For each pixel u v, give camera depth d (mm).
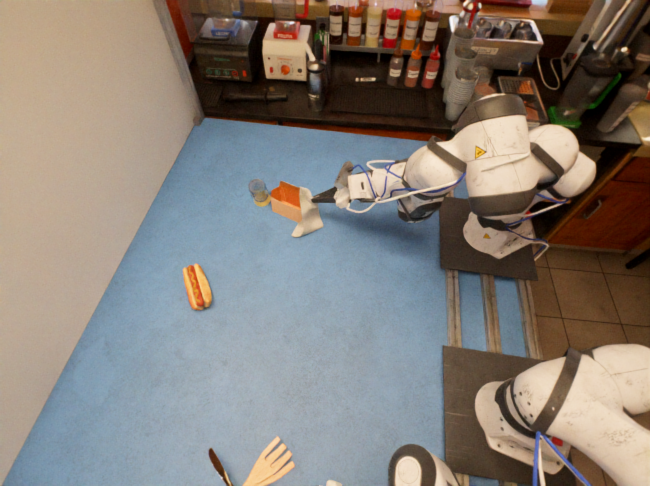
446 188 661
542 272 2152
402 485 601
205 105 1571
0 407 781
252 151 1404
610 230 1985
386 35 1685
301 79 1656
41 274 843
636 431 482
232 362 961
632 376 541
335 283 1092
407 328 1016
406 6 1723
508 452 811
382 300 1063
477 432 841
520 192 586
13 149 735
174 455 843
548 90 1660
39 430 869
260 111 1562
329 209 1248
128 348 980
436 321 1028
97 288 1039
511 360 933
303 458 841
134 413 891
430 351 981
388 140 1443
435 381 938
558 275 2142
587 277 2135
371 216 1233
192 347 983
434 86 1670
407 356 973
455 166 637
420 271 1117
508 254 1109
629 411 537
